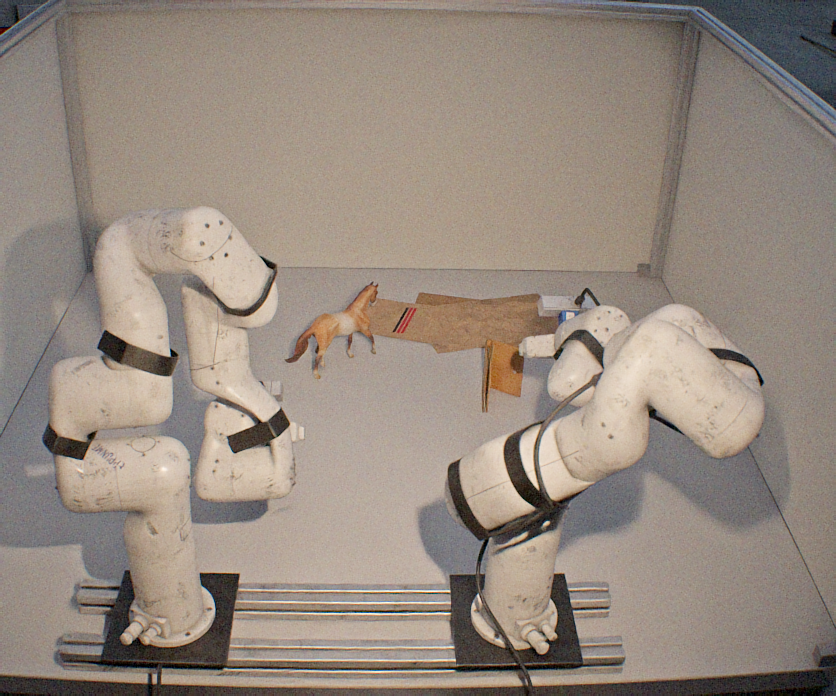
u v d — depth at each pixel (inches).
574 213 92.90
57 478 46.23
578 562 61.27
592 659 52.66
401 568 60.44
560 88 86.33
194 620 52.66
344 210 91.96
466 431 72.99
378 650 52.95
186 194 90.46
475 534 46.37
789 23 348.69
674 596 58.76
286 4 80.39
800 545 62.14
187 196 90.57
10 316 72.35
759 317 70.27
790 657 54.39
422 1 80.96
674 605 58.10
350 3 80.61
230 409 52.89
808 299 61.78
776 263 67.08
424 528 63.69
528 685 50.30
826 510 58.50
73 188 87.77
